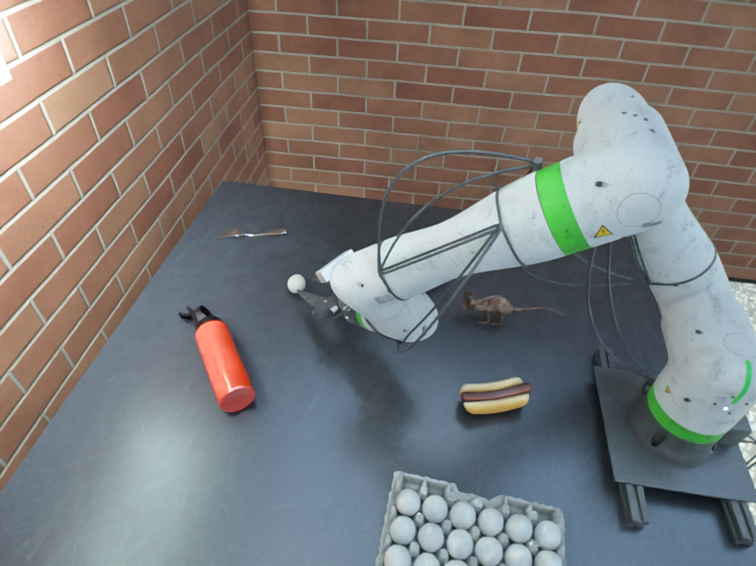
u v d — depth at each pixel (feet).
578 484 2.899
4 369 2.954
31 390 3.197
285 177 7.727
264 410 3.196
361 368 3.463
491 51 6.050
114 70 3.669
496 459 3.000
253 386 3.326
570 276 4.232
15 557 2.508
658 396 2.824
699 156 6.588
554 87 6.241
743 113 6.125
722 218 7.176
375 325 3.061
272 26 6.192
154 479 2.840
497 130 6.737
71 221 3.402
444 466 2.958
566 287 4.130
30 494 2.747
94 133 3.533
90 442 2.990
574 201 1.985
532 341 3.691
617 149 1.937
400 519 2.539
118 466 2.888
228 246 4.376
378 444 3.049
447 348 3.618
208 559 2.543
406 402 3.274
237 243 4.410
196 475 2.867
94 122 3.518
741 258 7.603
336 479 2.879
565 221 2.022
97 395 3.232
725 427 2.628
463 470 2.943
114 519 2.669
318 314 3.399
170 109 4.548
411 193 7.619
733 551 2.640
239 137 6.331
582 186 1.968
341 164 7.433
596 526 2.725
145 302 3.853
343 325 3.748
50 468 2.861
